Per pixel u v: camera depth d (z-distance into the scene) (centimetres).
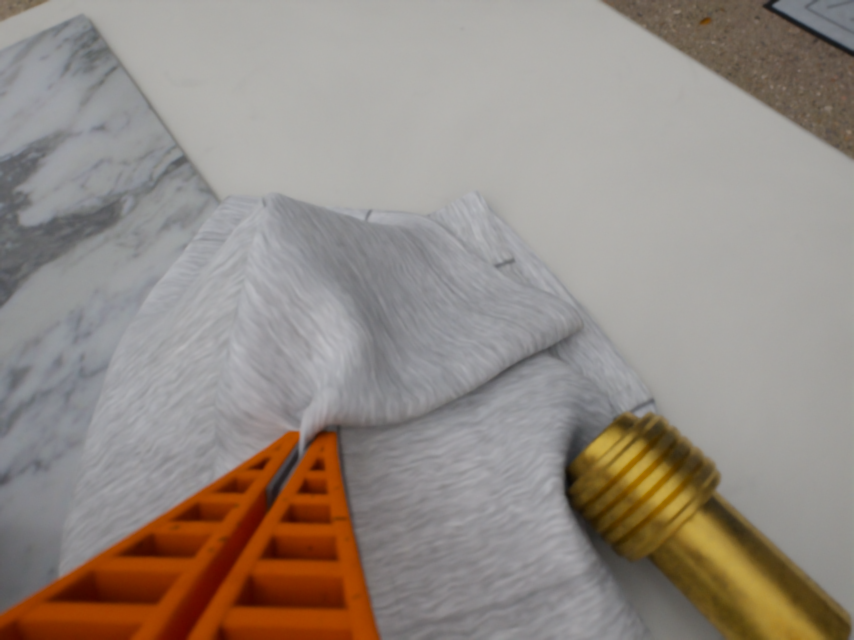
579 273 20.2
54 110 26.2
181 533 8.8
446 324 17.5
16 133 25.6
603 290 19.8
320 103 25.5
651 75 24.8
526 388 15.8
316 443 12.6
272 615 6.8
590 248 20.7
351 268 16.1
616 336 19.0
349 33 27.8
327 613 6.9
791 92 124.1
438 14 28.0
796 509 16.0
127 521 14.8
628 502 12.7
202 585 7.7
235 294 15.7
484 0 28.2
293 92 26.0
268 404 13.4
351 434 14.3
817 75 126.0
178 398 15.1
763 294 19.3
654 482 12.5
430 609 13.7
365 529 14.0
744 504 16.2
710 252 20.3
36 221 23.0
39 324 20.6
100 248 22.1
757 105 23.5
